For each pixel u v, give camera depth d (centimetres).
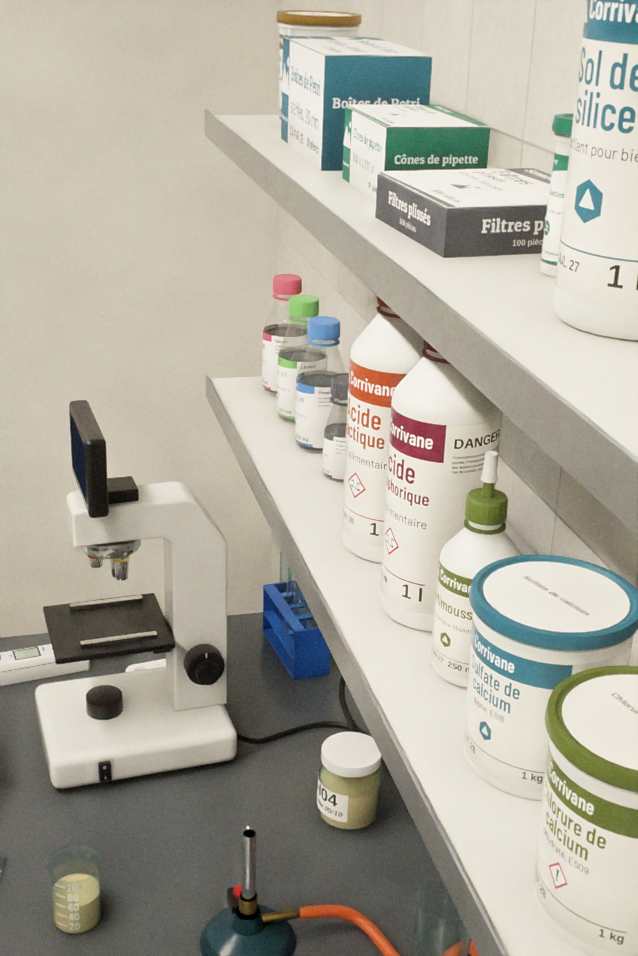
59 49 192.9
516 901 73.1
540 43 107.5
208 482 228.2
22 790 143.7
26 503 220.9
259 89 202.8
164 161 203.6
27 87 193.9
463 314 70.8
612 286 65.9
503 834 78.5
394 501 98.4
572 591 81.7
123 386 216.9
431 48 133.7
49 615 147.1
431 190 86.7
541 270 80.0
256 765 149.5
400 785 85.3
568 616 78.6
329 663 167.6
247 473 132.8
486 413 94.2
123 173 202.7
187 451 224.7
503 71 115.6
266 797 144.0
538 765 80.4
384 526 101.4
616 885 66.8
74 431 137.2
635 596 81.1
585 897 68.1
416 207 86.6
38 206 201.4
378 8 150.5
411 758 85.4
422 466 95.3
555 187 77.5
